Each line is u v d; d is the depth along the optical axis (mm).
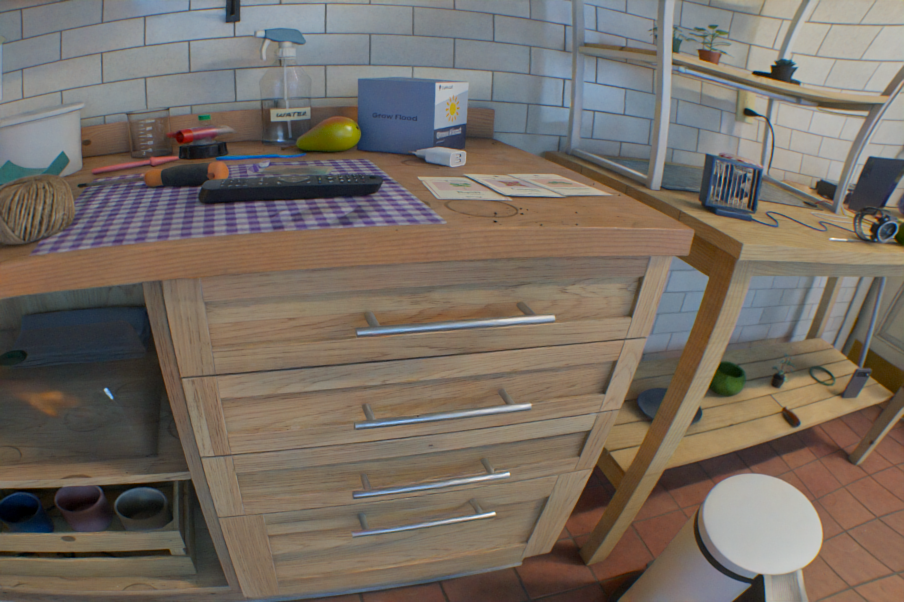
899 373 1485
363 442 731
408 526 799
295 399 675
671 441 891
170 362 627
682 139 1115
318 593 1089
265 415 683
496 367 686
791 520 698
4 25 731
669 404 862
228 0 804
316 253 532
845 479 1261
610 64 979
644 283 643
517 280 611
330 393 678
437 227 540
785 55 899
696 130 1102
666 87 700
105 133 919
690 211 723
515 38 929
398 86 793
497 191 656
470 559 975
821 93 719
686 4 878
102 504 1013
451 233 541
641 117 1072
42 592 899
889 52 1007
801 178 1222
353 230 530
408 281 590
